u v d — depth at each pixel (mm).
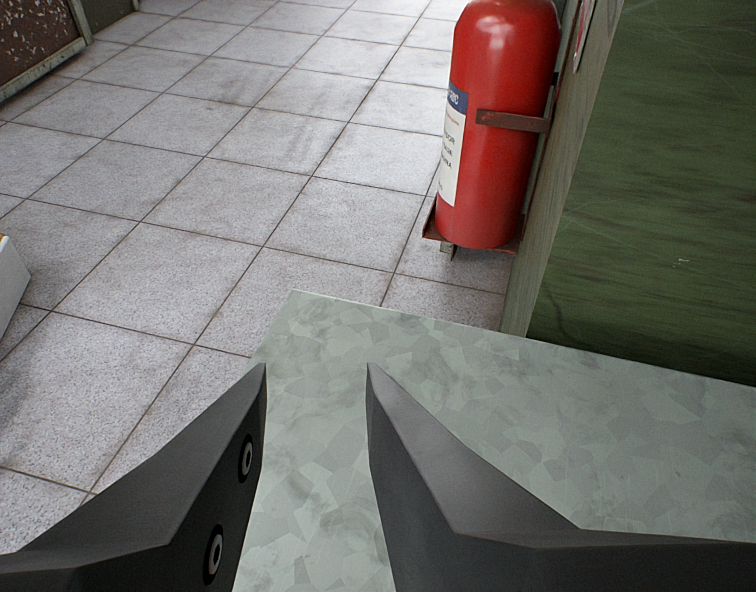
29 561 55
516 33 786
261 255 1654
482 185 945
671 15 273
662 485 307
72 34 2559
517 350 373
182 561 73
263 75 2520
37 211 1790
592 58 384
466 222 1003
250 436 103
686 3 268
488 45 799
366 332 383
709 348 397
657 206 338
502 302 1525
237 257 1646
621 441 326
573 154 367
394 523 100
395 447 96
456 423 333
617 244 362
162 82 2454
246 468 101
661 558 52
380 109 2309
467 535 67
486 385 353
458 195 977
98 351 1391
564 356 370
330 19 3016
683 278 366
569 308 408
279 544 283
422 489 83
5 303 1438
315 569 274
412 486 88
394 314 395
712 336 390
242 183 1918
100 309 1492
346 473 310
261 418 114
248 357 1381
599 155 327
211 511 84
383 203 1846
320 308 399
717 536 289
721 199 325
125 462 1181
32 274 1584
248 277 1585
